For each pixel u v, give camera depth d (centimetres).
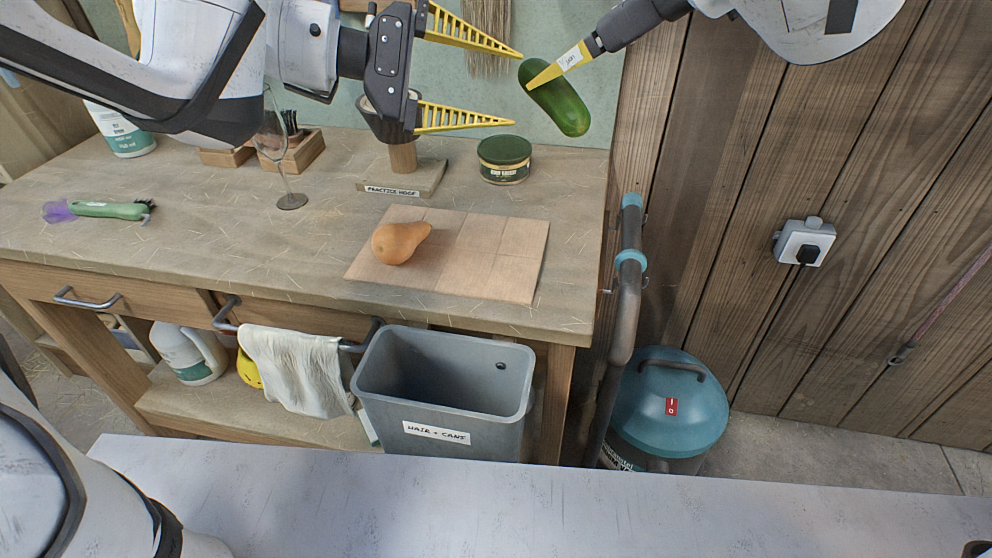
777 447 148.0
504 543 57.1
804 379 140.4
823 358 133.6
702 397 115.3
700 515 58.9
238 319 90.1
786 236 107.5
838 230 107.9
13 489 25.8
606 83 96.2
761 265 118.1
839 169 99.0
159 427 139.0
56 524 27.5
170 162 105.5
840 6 31.9
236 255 81.5
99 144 112.5
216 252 82.2
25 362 178.6
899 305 117.2
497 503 60.5
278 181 98.7
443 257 79.3
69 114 116.0
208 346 129.6
